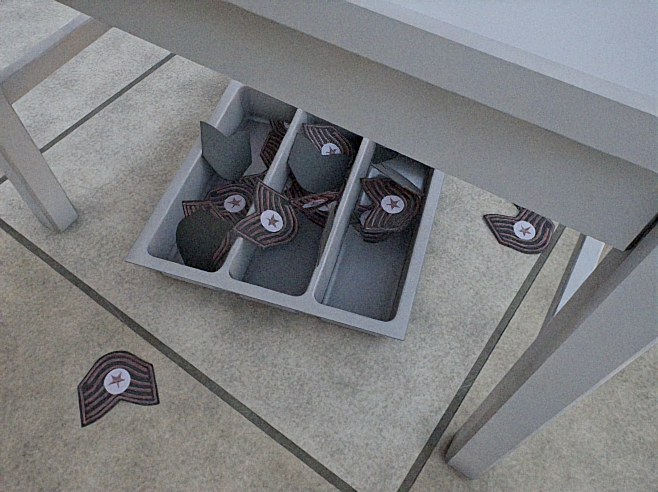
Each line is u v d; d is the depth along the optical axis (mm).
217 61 263
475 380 564
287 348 579
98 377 558
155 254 601
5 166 556
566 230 667
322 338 586
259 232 600
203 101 775
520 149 207
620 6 175
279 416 541
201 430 532
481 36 166
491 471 517
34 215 665
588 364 276
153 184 694
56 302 603
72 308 600
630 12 173
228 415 541
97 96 777
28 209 670
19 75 517
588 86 158
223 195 676
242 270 607
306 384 559
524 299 615
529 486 510
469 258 643
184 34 261
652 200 193
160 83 793
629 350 251
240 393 553
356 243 647
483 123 207
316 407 546
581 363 279
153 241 592
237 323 594
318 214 669
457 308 608
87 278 620
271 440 529
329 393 554
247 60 251
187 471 512
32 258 633
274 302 548
